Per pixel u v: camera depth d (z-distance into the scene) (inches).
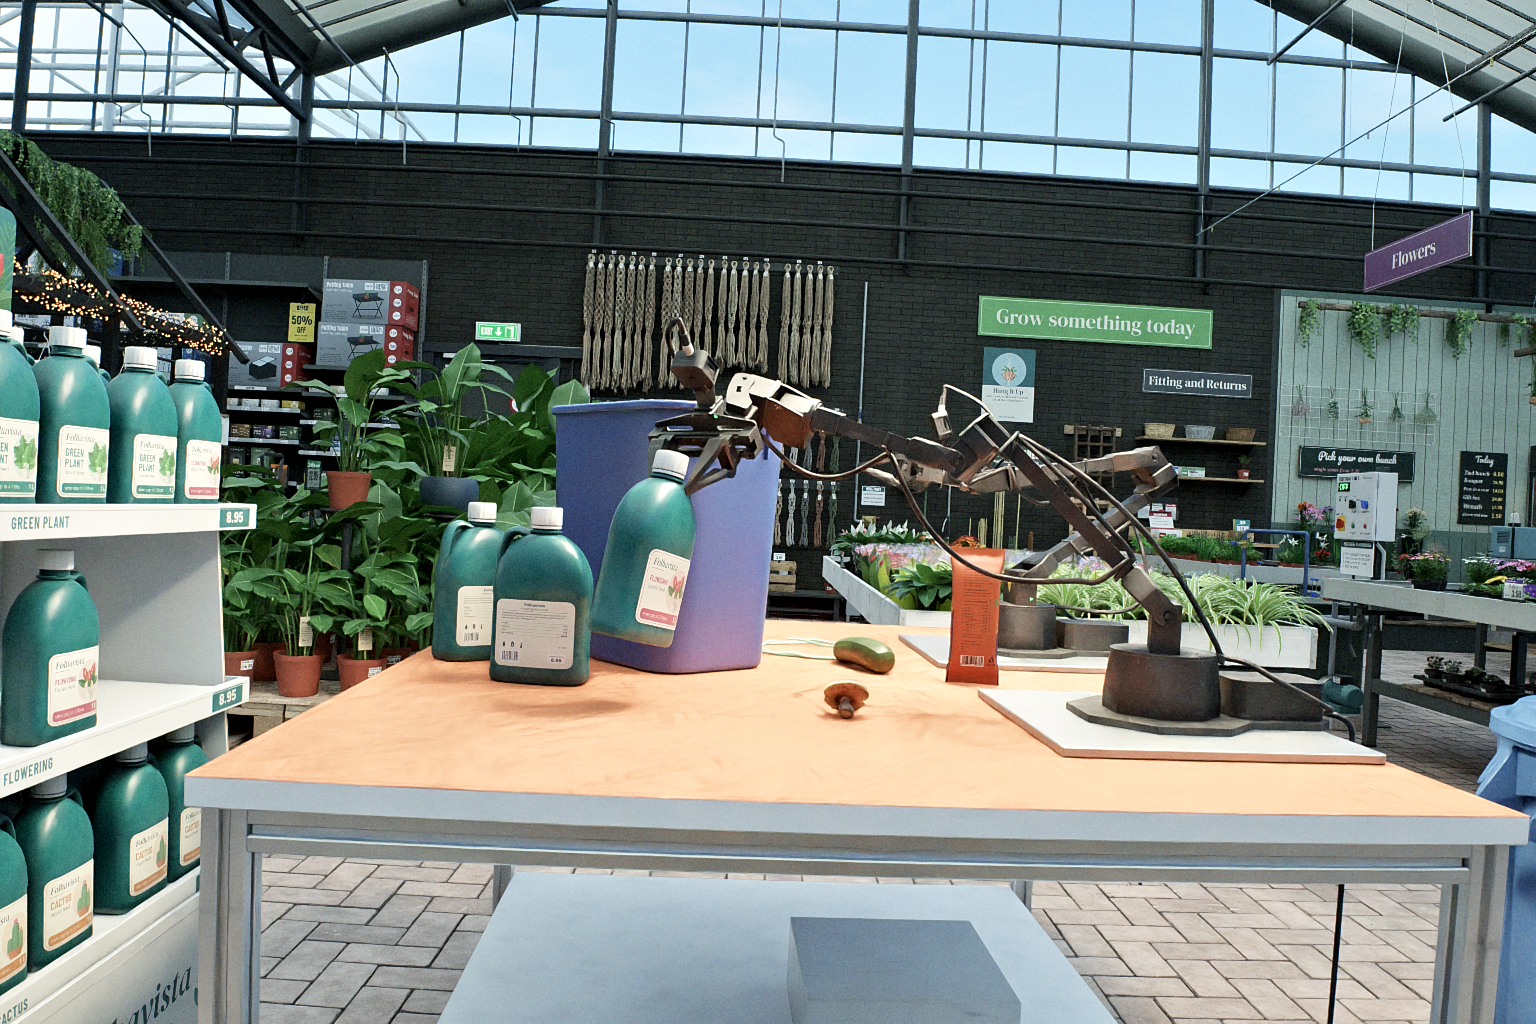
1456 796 39.65
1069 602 138.43
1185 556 302.73
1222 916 112.36
